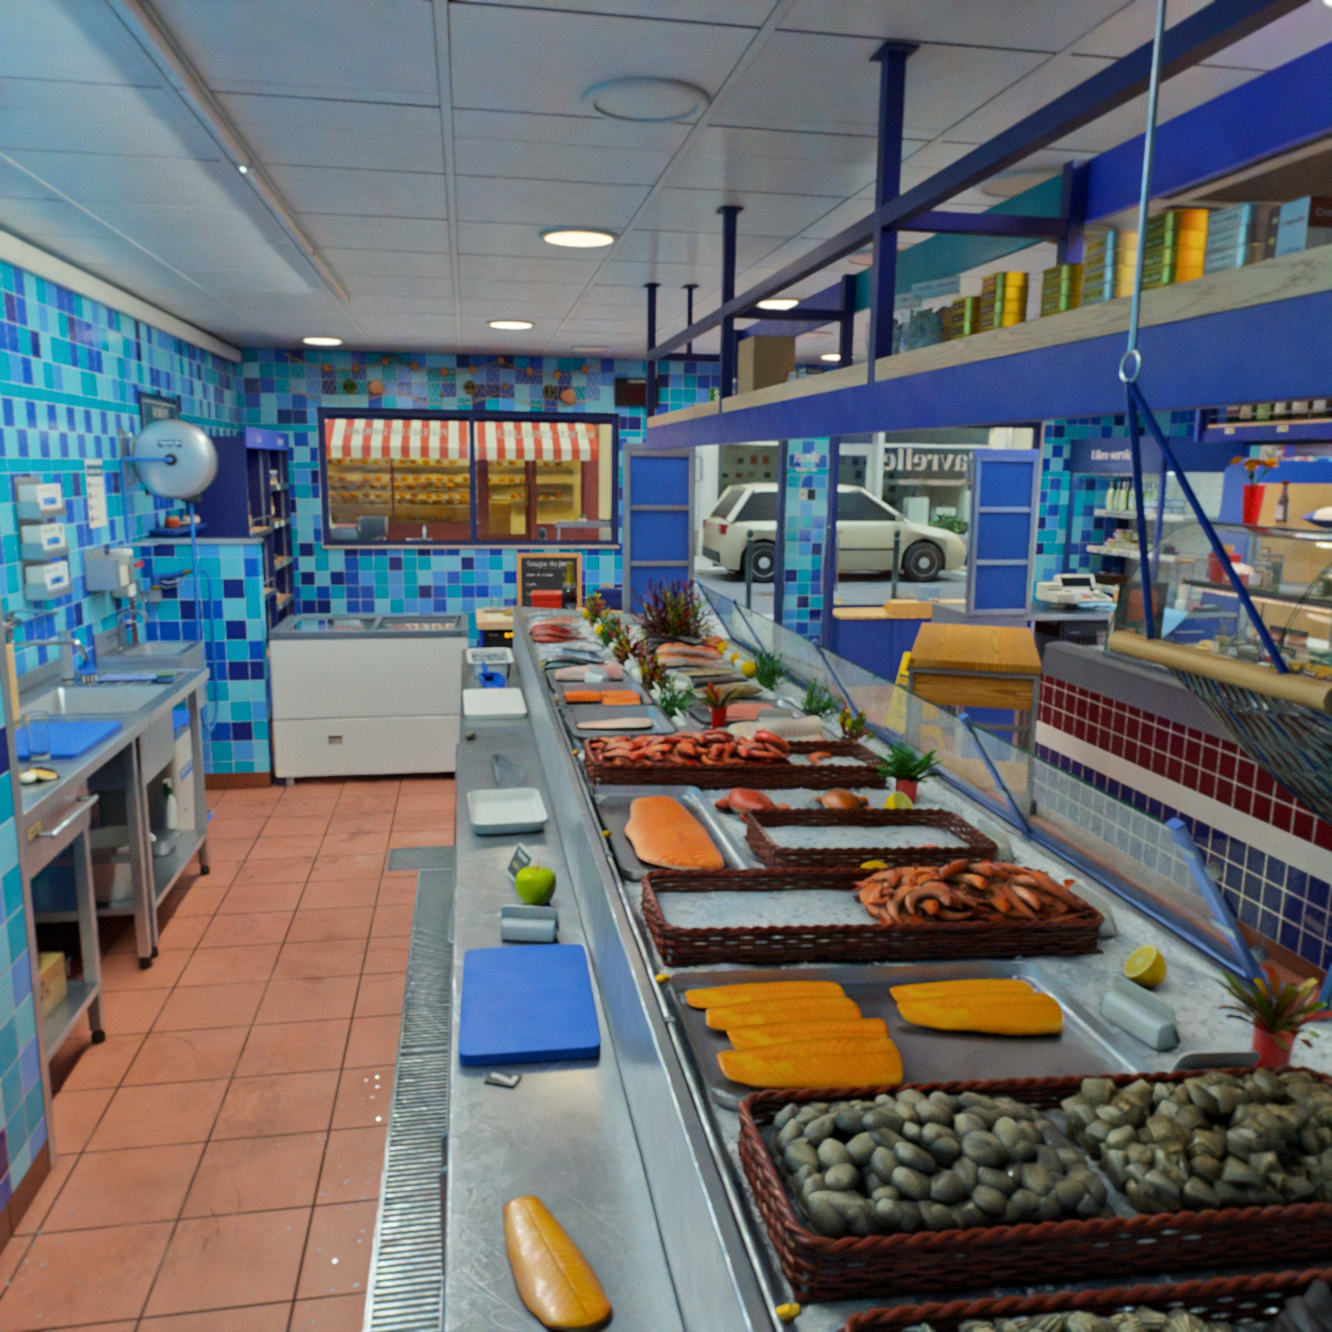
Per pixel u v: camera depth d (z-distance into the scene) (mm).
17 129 2724
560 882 2176
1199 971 1669
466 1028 1573
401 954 3886
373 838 5083
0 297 3912
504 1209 1213
